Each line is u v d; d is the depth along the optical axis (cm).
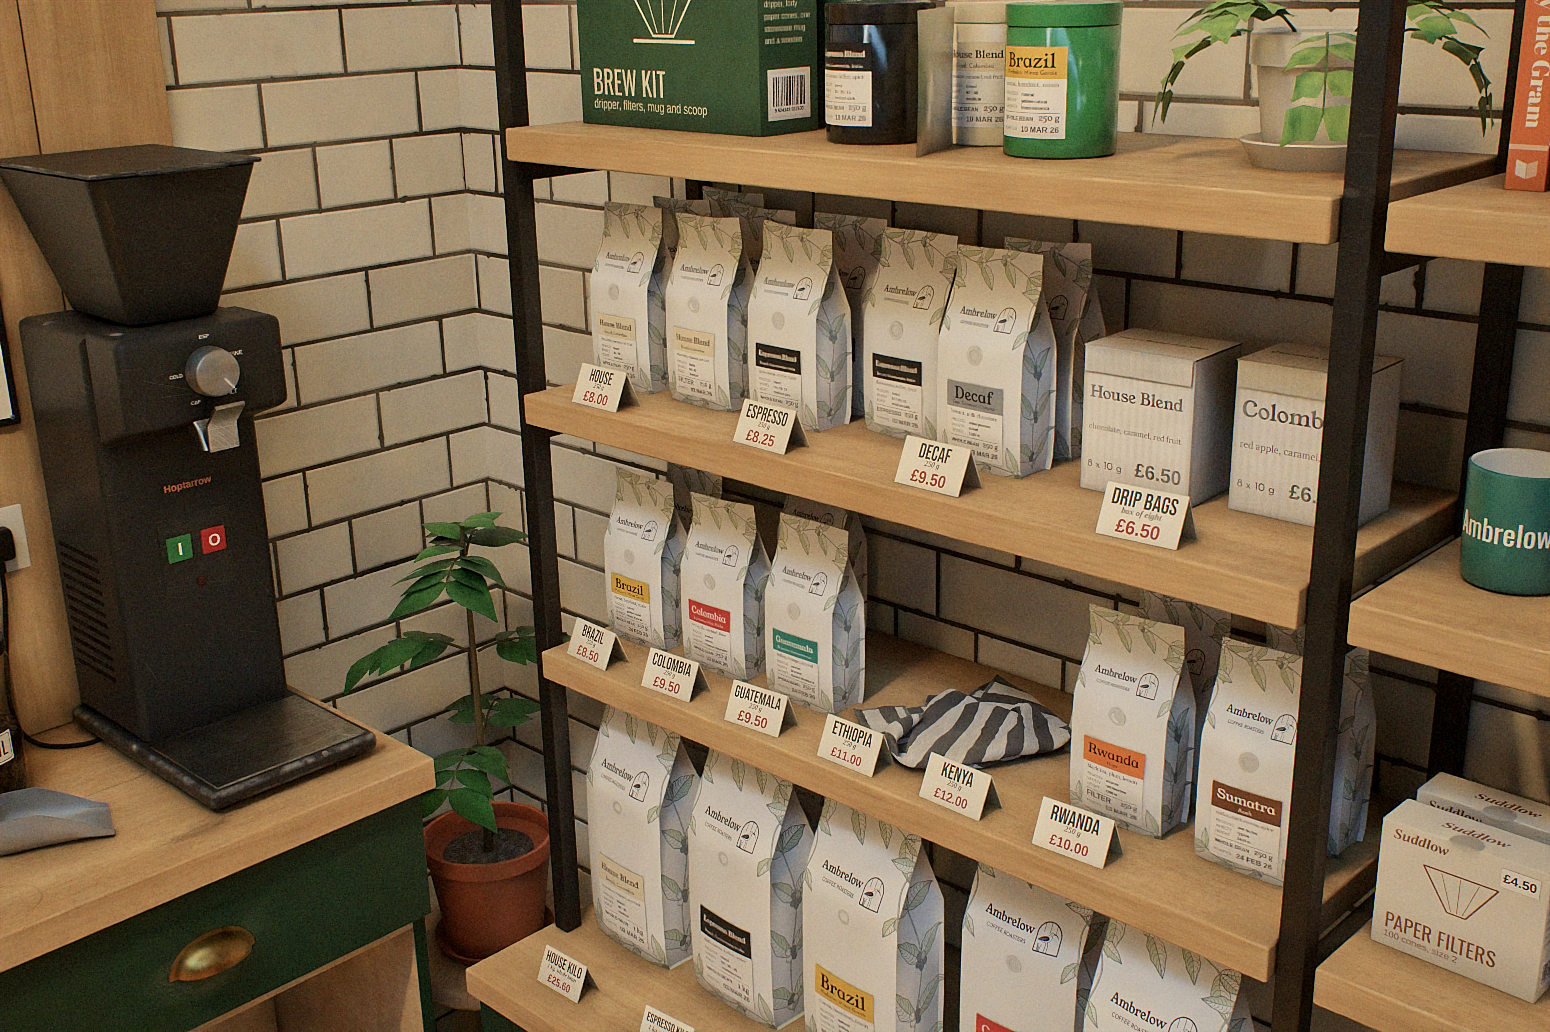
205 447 188.2
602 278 192.7
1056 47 142.2
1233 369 149.7
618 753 207.4
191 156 189.5
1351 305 122.4
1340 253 122.0
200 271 189.0
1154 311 169.9
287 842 190.4
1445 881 134.5
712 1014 199.7
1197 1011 154.2
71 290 193.1
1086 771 160.1
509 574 261.5
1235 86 158.0
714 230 181.6
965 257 159.3
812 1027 191.0
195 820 189.8
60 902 173.7
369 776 199.1
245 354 190.7
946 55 151.7
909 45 157.0
